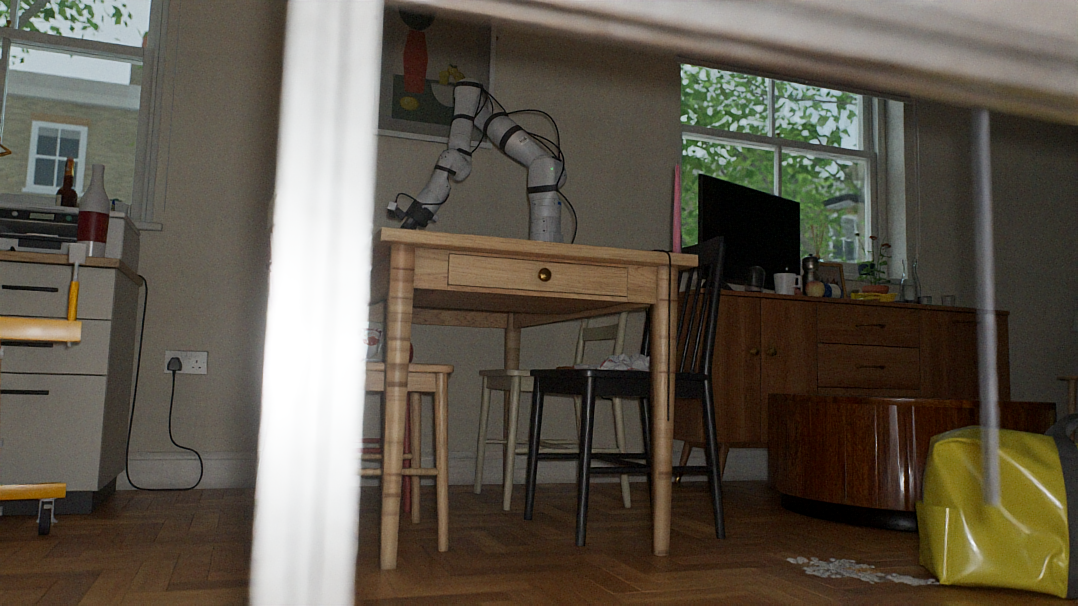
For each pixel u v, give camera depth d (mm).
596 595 1616
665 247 3652
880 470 2464
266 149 3113
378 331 2761
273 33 3161
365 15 458
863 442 2500
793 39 551
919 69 589
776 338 3277
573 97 3567
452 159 2417
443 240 1840
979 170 736
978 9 596
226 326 3008
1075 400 4010
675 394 2243
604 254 1970
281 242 432
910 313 3517
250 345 3030
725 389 3177
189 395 2945
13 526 2136
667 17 521
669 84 3736
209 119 3053
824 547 2172
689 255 2049
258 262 3066
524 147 2514
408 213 2396
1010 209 4375
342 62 462
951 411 2416
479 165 3393
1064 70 646
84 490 2304
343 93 451
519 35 3507
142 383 2898
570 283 1997
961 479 1814
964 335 3607
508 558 1927
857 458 2507
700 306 3186
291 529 421
